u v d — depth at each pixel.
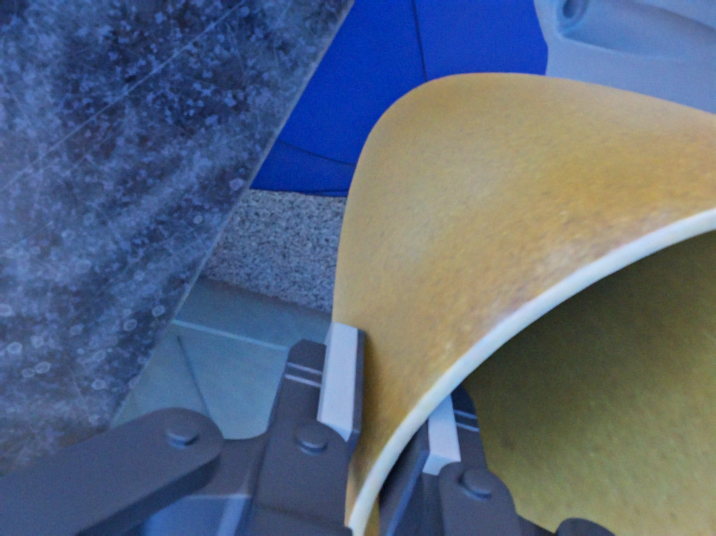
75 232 0.360
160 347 1.185
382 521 0.130
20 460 0.421
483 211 0.140
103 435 0.097
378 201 0.185
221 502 0.101
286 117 0.375
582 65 0.405
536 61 0.889
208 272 1.508
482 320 0.119
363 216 0.190
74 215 0.355
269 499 0.096
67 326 0.386
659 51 0.366
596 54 0.393
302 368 0.136
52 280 0.368
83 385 0.411
